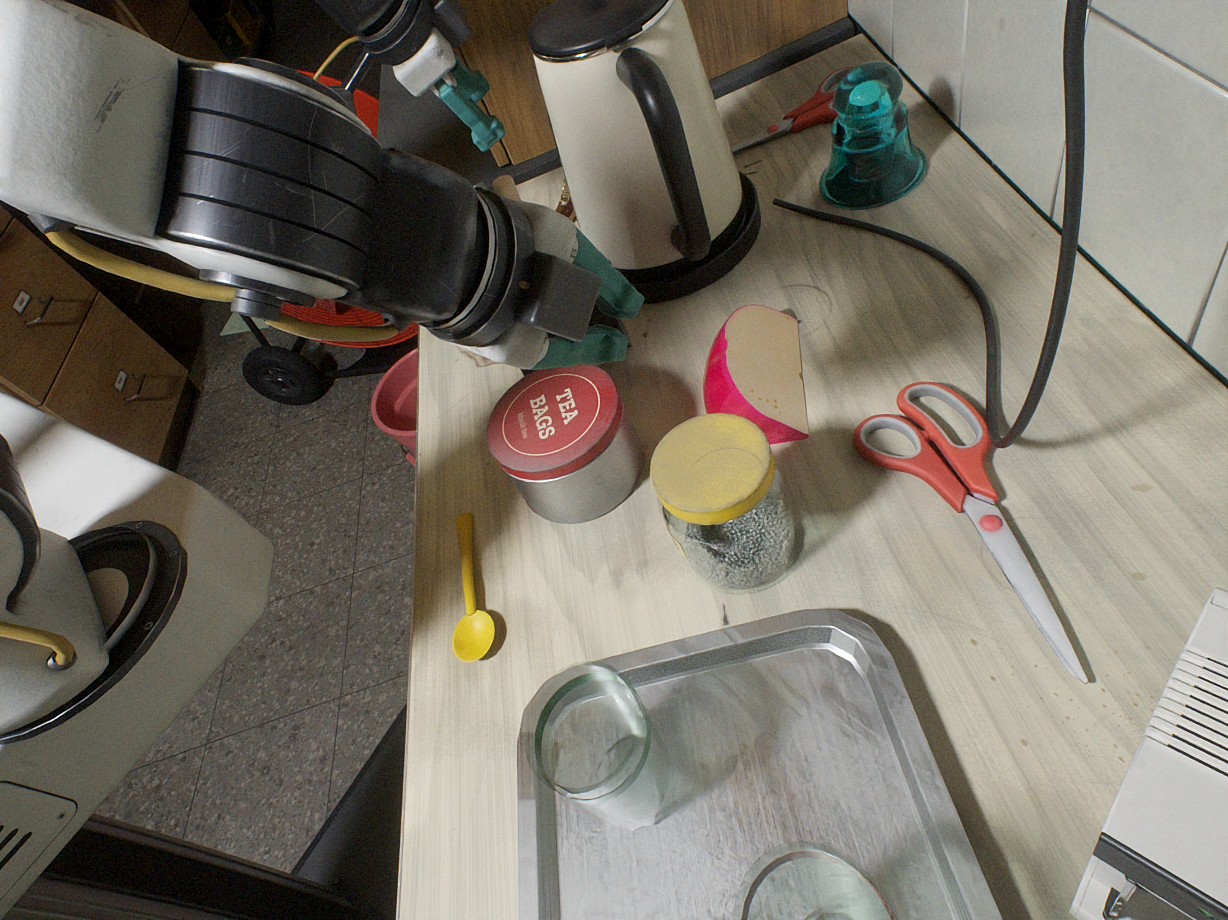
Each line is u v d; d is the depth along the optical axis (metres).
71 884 0.628
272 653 1.744
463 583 0.564
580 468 0.529
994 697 0.416
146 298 3.050
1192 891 0.250
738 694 0.454
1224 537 0.431
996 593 0.447
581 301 0.346
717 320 0.662
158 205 0.250
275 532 1.989
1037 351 0.538
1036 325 0.551
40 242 2.098
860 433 0.529
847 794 0.406
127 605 0.451
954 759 0.404
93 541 0.496
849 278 0.640
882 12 0.797
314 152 0.254
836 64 0.843
